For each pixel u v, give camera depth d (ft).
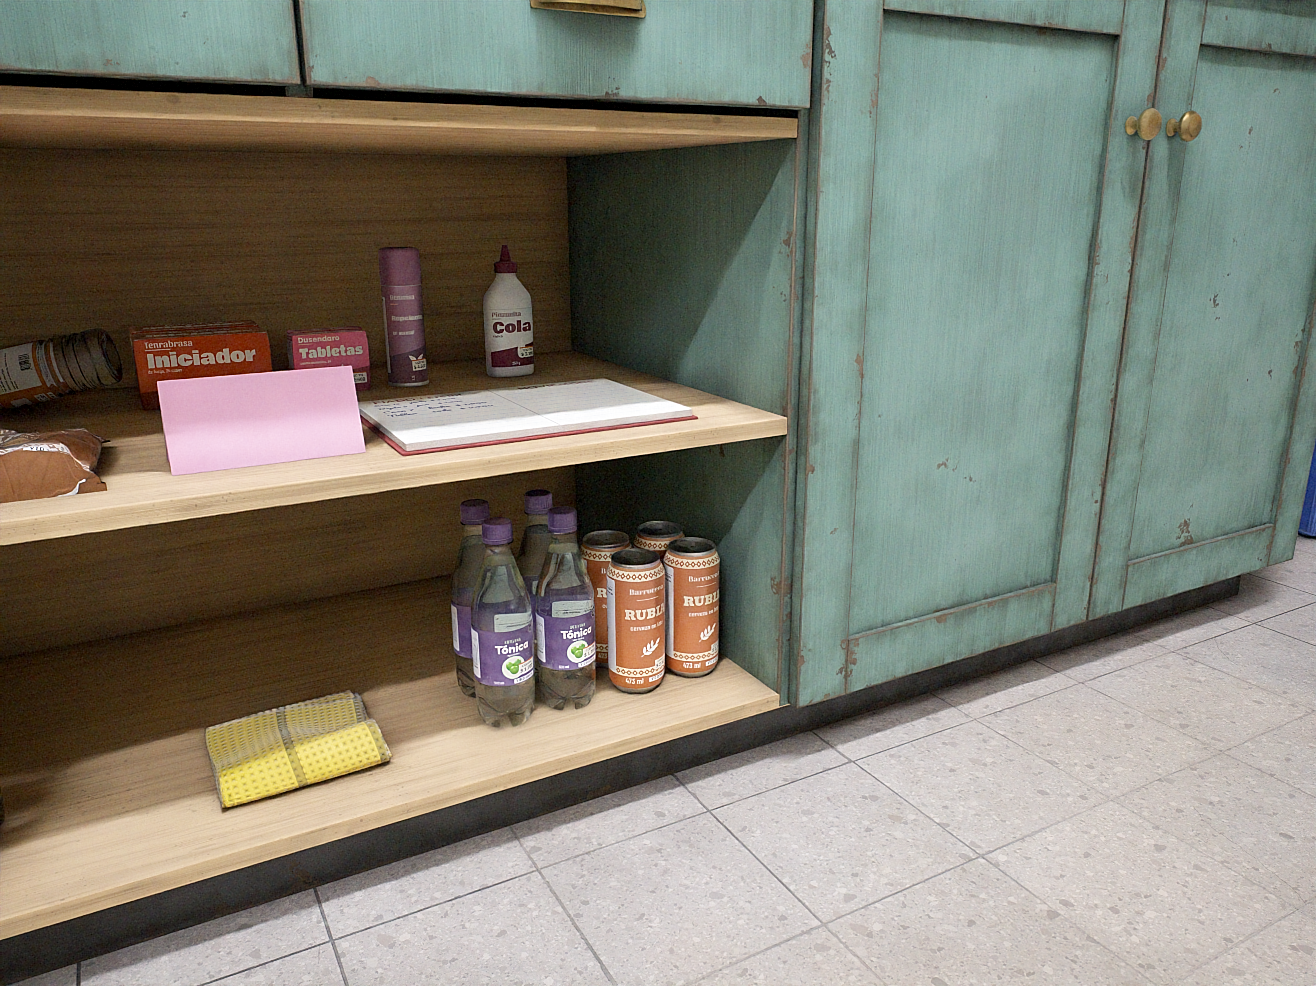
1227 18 3.879
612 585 3.590
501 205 4.554
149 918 2.903
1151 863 3.241
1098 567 4.348
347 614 4.407
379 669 3.893
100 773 3.196
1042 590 4.197
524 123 2.700
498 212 4.556
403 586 4.722
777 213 3.279
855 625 3.740
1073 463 4.089
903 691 4.269
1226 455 4.663
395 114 2.533
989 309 3.674
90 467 2.645
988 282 3.638
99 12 2.128
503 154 4.296
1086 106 3.660
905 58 3.212
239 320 3.998
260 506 2.609
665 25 2.758
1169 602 5.098
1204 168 4.073
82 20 2.117
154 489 2.583
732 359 3.641
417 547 4.766
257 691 3.723
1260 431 4.753
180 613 4.308
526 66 2.599
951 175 3.427
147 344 3.477
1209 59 3.925
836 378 3.367
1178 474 4.513
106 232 3.827
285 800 3.049
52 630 4.079
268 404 2.836
